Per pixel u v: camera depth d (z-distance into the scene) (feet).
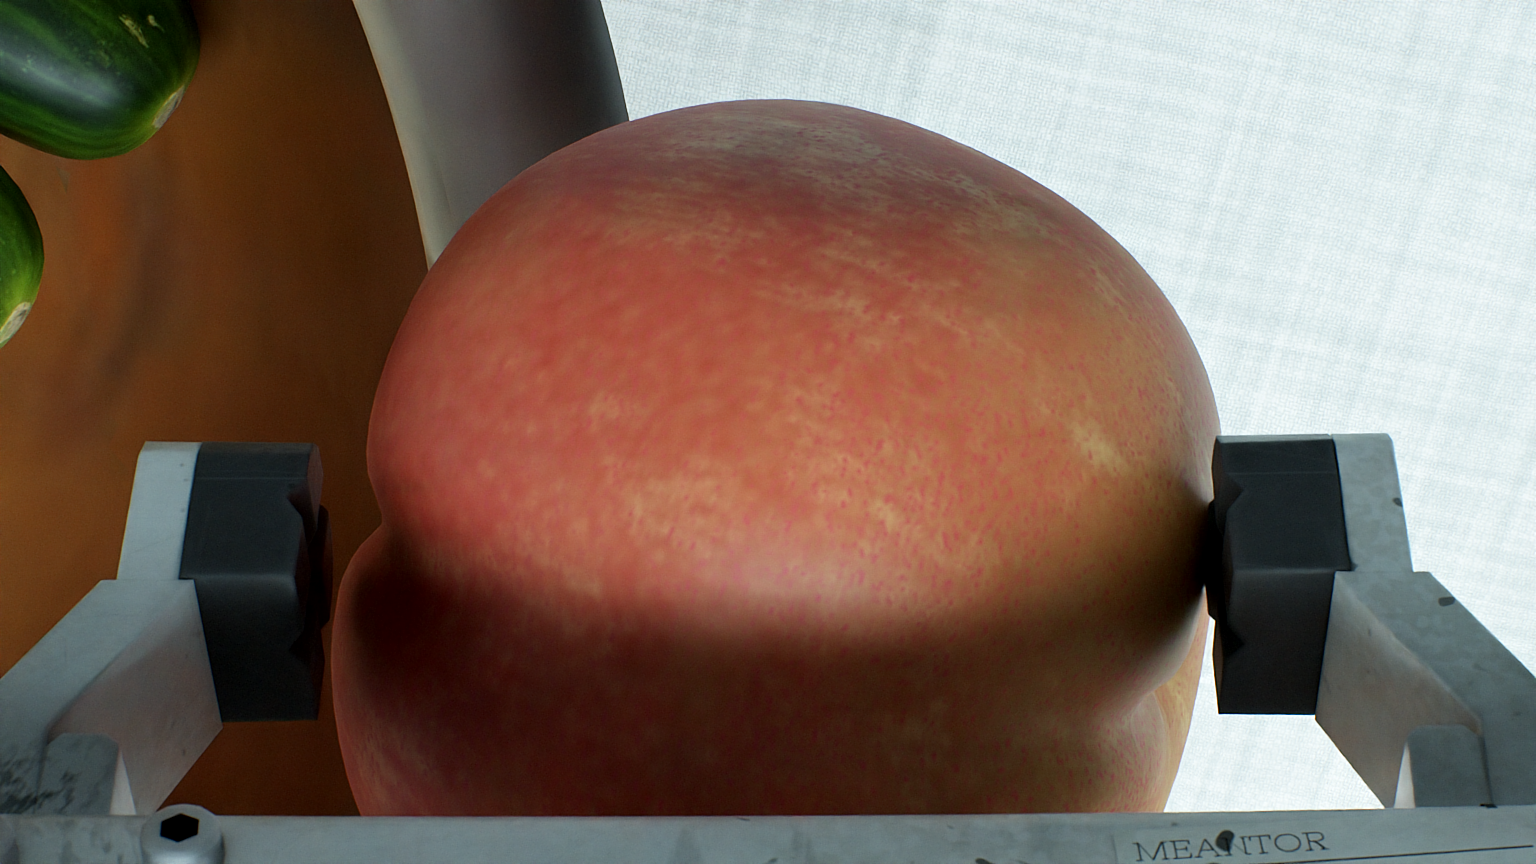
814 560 0.925
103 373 1.783
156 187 1.735
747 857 0.831
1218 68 1.871
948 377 0.940
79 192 1.769
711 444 0.930
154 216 1.741
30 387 1.811
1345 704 0.951
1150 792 0.999
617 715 0.942
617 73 1.314
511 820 0.843
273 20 1.616
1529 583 2.019
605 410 0.942
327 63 1.579
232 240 1.701
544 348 0.956
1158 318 1.002
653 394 0.939
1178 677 1.054
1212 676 2.044
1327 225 1.914
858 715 0.939
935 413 0.936
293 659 0.957
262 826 0.841
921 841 0.835
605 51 1.306
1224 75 1.873
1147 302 1.002
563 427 0.945
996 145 1.890
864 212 0.970
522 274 0.971
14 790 0.878
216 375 1.727
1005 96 1.878
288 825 0.841
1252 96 1.879
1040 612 0.941
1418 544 2.006
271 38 1.625
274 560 0.938
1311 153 1.894
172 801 1.715
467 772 0.961
